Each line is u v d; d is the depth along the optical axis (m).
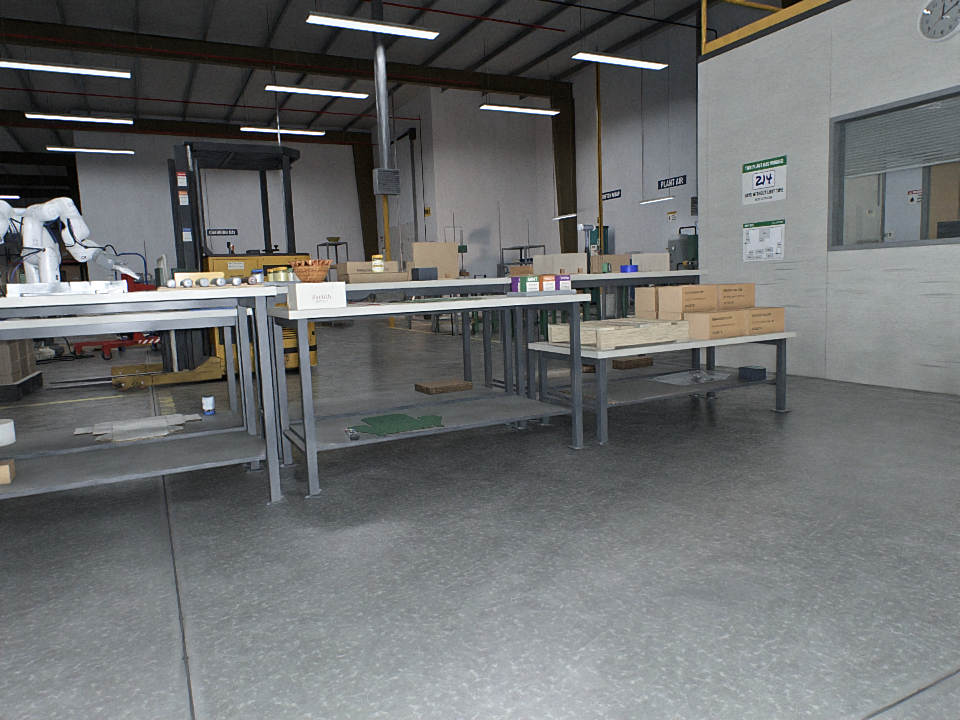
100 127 23.348
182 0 14.787
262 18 15.952
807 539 2.199
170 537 2.452
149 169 24.323
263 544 2.349
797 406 4.297
